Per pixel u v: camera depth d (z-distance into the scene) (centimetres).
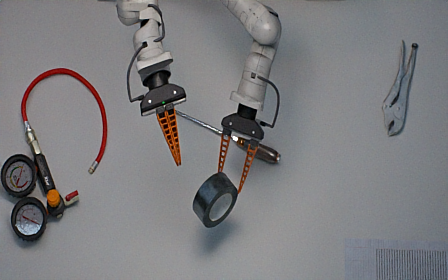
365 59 371.9
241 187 344.2
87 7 375.4
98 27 373.7
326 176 361.8
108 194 359.6
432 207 359.7
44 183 356.7
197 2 376.3
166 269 353.8
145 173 361.5
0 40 372.2
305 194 360.3
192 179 361.1
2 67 369.9
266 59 341.2
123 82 369.0
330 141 364.8
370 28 374.6
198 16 375.0
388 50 372.7
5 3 375.4
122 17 323.7
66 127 365.0
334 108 367.6
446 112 367.6
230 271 353.9
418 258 355.5
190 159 362.8
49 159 362.3
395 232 357.5
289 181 361.3
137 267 353.9
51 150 363.0
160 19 324.0
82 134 364.5
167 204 359.0
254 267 354.3
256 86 340.2
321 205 359.4
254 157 363.2
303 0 376.8
